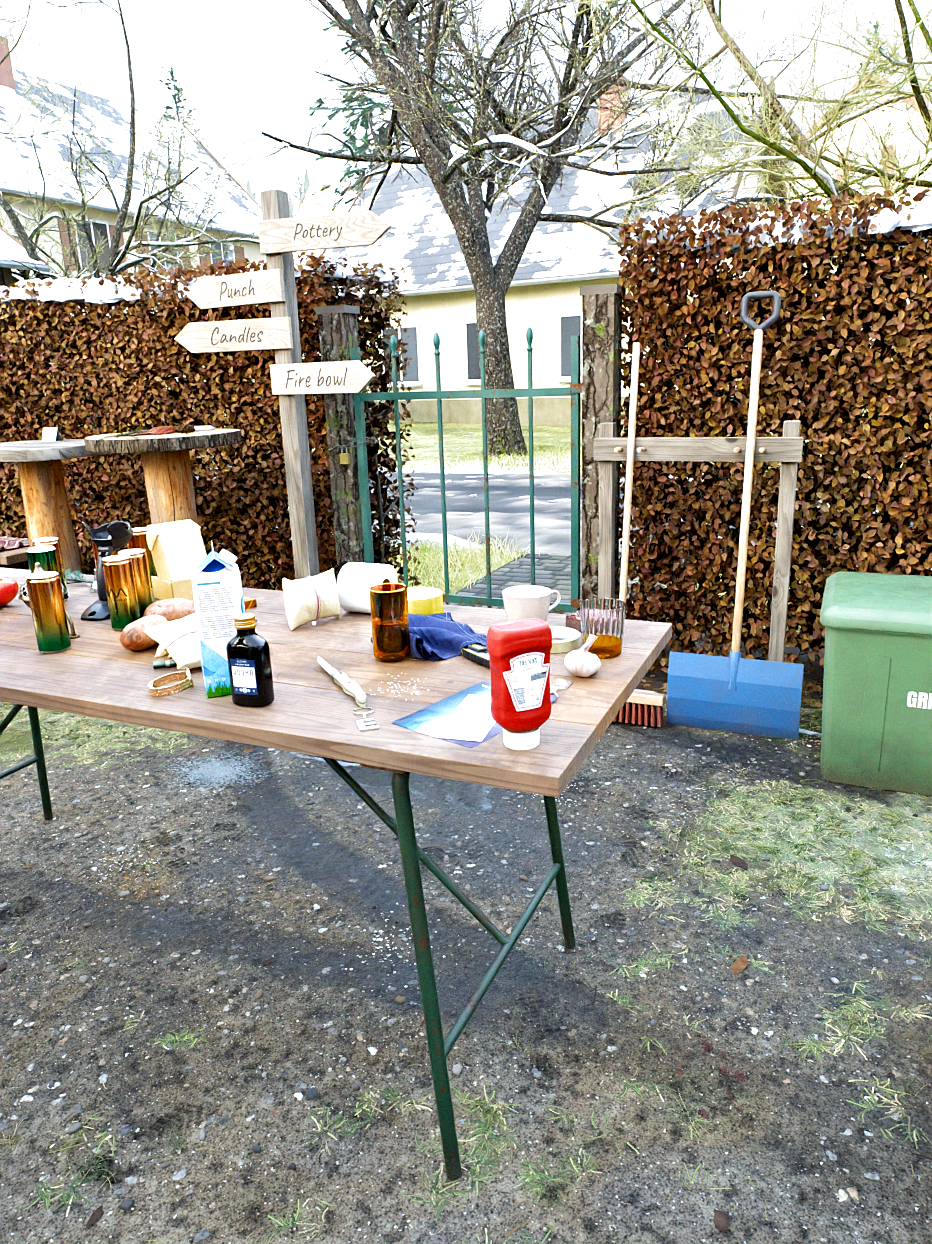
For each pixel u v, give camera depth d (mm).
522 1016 1714
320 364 3376
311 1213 1325
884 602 2471
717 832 2362
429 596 1729
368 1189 1361
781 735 2925
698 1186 1346
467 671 1431
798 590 3192
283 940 1973
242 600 1327
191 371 4486
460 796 2615
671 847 2296
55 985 1851
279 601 1927
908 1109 1470
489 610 1793
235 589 1319
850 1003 1717
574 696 1304
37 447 3624
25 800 2689
